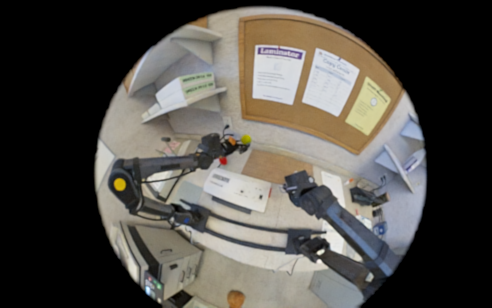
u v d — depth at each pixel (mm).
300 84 260
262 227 381
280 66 212
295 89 287
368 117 208
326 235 361
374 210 402
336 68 129
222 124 583
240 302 351
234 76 288
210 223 385
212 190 433
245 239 361
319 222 410
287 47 127
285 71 227
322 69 163
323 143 487
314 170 618
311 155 606
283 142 593
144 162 95
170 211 192
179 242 644
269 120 466
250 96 371
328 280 401
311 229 368
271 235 378
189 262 498
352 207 447
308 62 162
